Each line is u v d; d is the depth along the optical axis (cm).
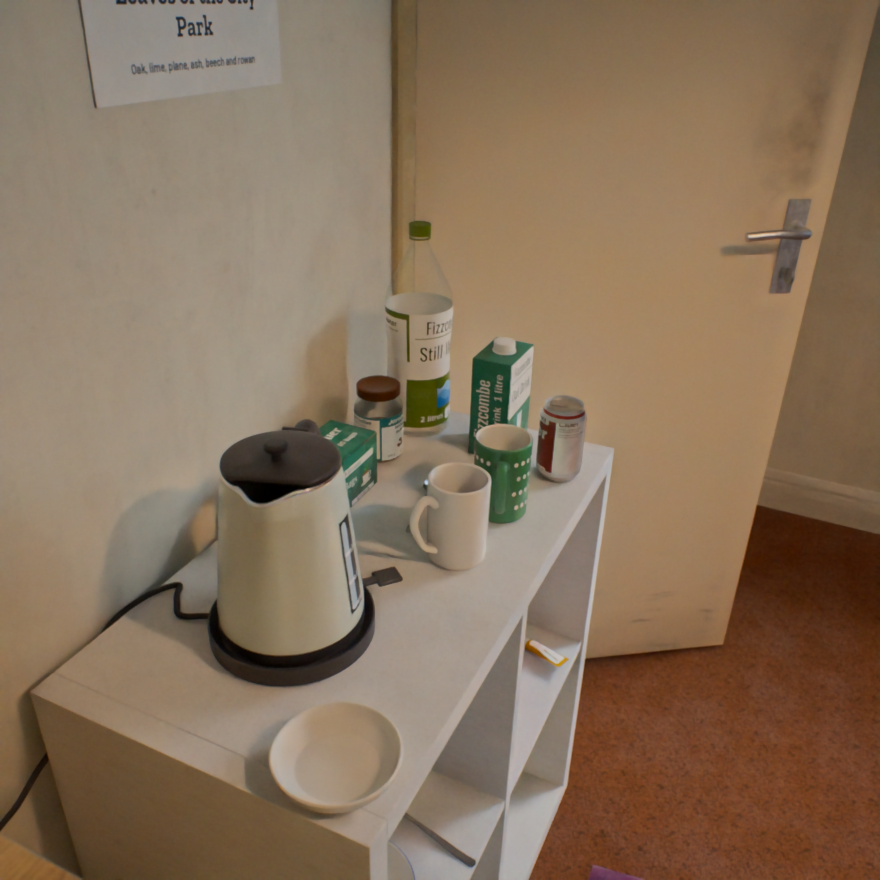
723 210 151.0
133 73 81.4
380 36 120.2
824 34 139.1
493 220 144.9
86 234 80.8
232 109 95.5
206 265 97.5
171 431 98.5
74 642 91.8
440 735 81.2
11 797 88.6
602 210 147.3
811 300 230.7
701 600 196.2
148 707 83.0
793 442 249.8
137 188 85.3
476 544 101.9
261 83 98.8
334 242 121.5
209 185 94.9
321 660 87.2
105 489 90.9
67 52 74.4
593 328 157.9
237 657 87.0
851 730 182.7
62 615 89.3
